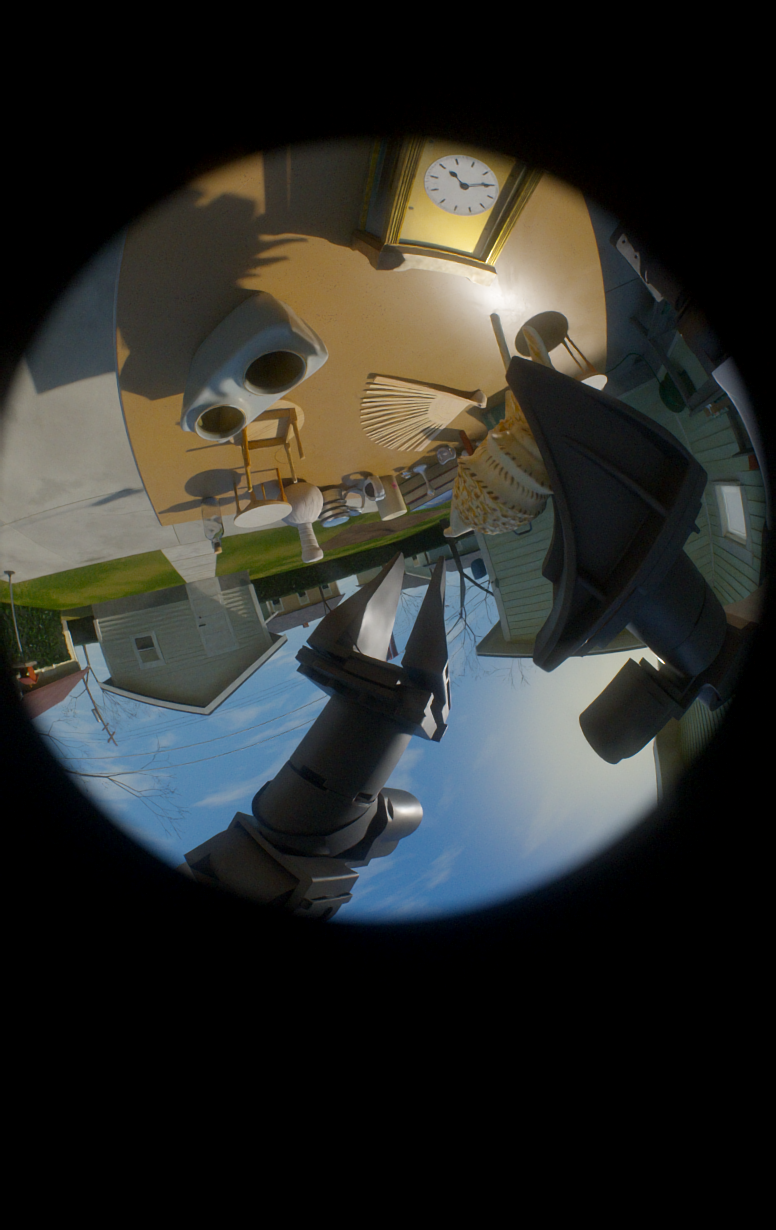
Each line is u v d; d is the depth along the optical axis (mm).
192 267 51
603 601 58
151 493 270
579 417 59
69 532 838
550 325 176
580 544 70
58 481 467
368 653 149
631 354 880
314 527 4283
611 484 57
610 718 58
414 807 93
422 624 119
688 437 782
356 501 3648
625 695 59
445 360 248
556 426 66
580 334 181
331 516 544
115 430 615
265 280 92
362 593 149
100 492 857
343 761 82
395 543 15935
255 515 357
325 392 255
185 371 135
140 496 1211
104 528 1199
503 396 363
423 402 338
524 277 109
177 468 258
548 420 68
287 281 101
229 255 57
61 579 1197
